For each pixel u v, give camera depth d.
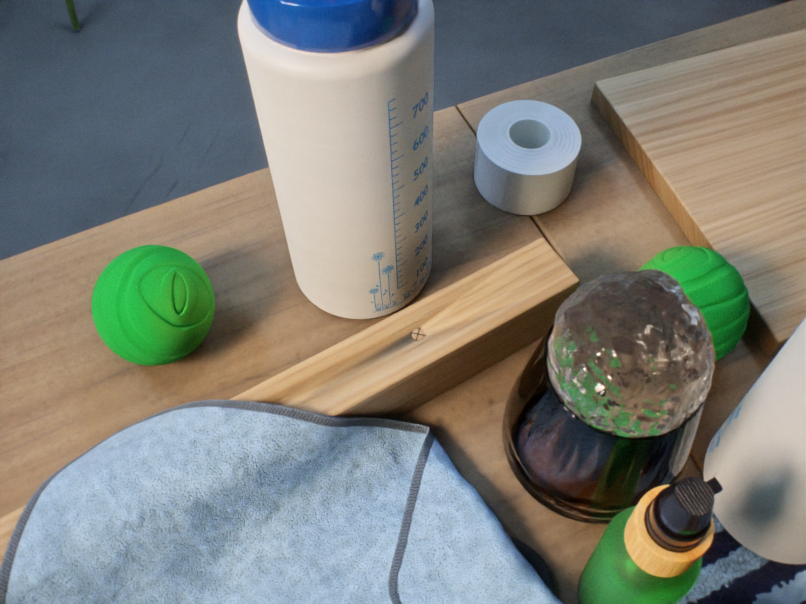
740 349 0.438
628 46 1.932
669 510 0.261
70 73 1.902
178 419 0.369
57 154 1.751
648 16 1.999
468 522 0.370
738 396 0.422
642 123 0.510
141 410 0.421
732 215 0.468
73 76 1.895
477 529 0.367
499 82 1.860
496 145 0.471
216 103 1.832
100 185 1.697
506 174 0.465
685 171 0.487
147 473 0.349
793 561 0.360
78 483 0.349
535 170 0.461
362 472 0.392
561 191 0.483
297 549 0.372
